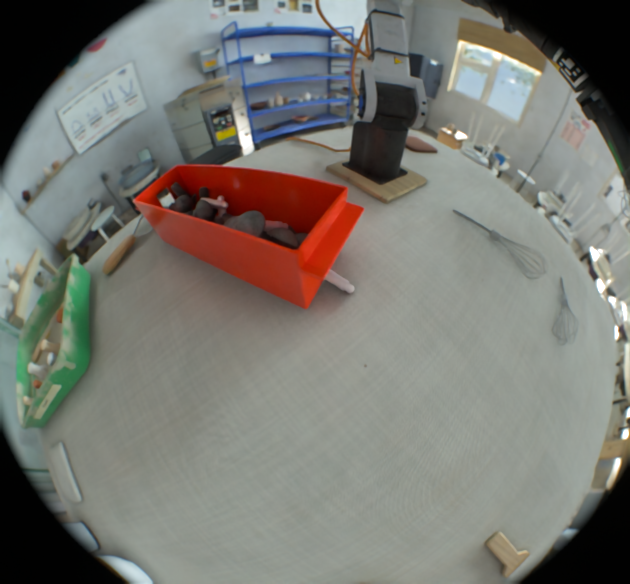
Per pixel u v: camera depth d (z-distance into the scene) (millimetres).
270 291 200
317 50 1475
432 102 2538
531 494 80
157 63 639
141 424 135
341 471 132
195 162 821
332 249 142
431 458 132
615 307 546
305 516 109
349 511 112
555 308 200
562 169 1345
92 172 1030
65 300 135
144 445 125
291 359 178
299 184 171
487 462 120
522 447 119
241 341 185
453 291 212
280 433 148
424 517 101
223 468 128
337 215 158
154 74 736
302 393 164
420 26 1128
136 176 1207
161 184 197
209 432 143
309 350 182
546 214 1107
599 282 807
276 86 1781
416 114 194
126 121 933
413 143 407
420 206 282
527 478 95
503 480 104
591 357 150
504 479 105
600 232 1145
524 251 253
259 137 1970
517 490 91
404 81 164
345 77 1733
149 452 122
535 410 137
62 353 106
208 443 138
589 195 1083
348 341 186
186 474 119
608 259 812
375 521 105
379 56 142
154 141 1416
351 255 232
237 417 152
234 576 57
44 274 809
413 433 145
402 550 82
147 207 164
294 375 172
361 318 197
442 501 108
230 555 75
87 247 1483
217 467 127
